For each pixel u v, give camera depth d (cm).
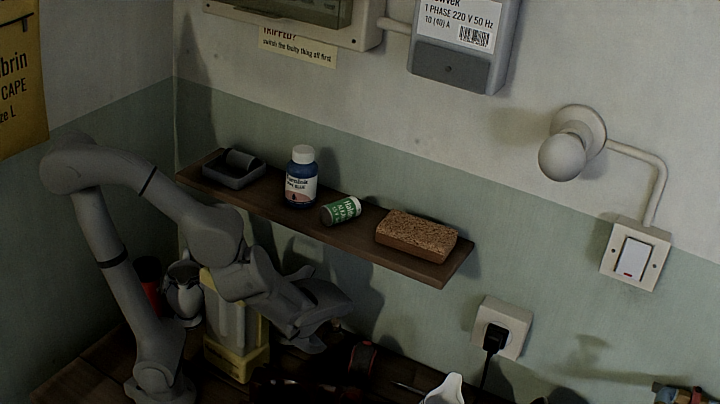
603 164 91.3
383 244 103.6
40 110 91.3
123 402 107.0
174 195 87.6
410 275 99.4
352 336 127.9
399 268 99.8
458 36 87.8
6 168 95.6
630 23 81.1
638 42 81.7
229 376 115.6
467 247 105.4
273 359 120.4
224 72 117.8
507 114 95.5
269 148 120.0
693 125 82.3
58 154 81.8
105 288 126.6
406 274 99.7
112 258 92.1
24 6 82.6
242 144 122.8
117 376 111.7
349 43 95.9
